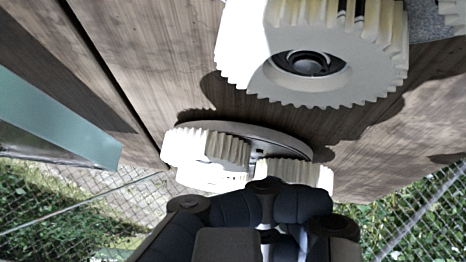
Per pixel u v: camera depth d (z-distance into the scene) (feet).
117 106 0.779
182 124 0.754
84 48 0.575
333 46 0.298
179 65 0.572
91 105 0.798
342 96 0.374
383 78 0.331
